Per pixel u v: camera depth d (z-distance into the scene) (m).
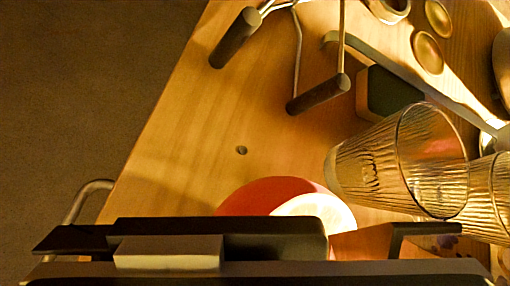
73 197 0.897
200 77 0.238
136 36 1.101
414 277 0.063
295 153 0.266
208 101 0.237
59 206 0.875
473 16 0.513
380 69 0.311
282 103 0.272
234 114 0.245
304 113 0.282
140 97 1.059
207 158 0.226
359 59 0.338
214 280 0.062
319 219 0.075
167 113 0.219
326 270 0.065
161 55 1.131
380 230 0.087
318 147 0.281
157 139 0.211
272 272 0.065
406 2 0.393
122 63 1.055
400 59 0.377
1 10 0.921
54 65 0.950
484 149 0.420
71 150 0.922
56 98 0.932
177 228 0.071
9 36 0.912
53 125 0.913
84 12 1.030
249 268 0.066
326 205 0.169
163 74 1.119
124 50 1.069
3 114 0.861
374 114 0.305
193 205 0.213
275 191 0.160
